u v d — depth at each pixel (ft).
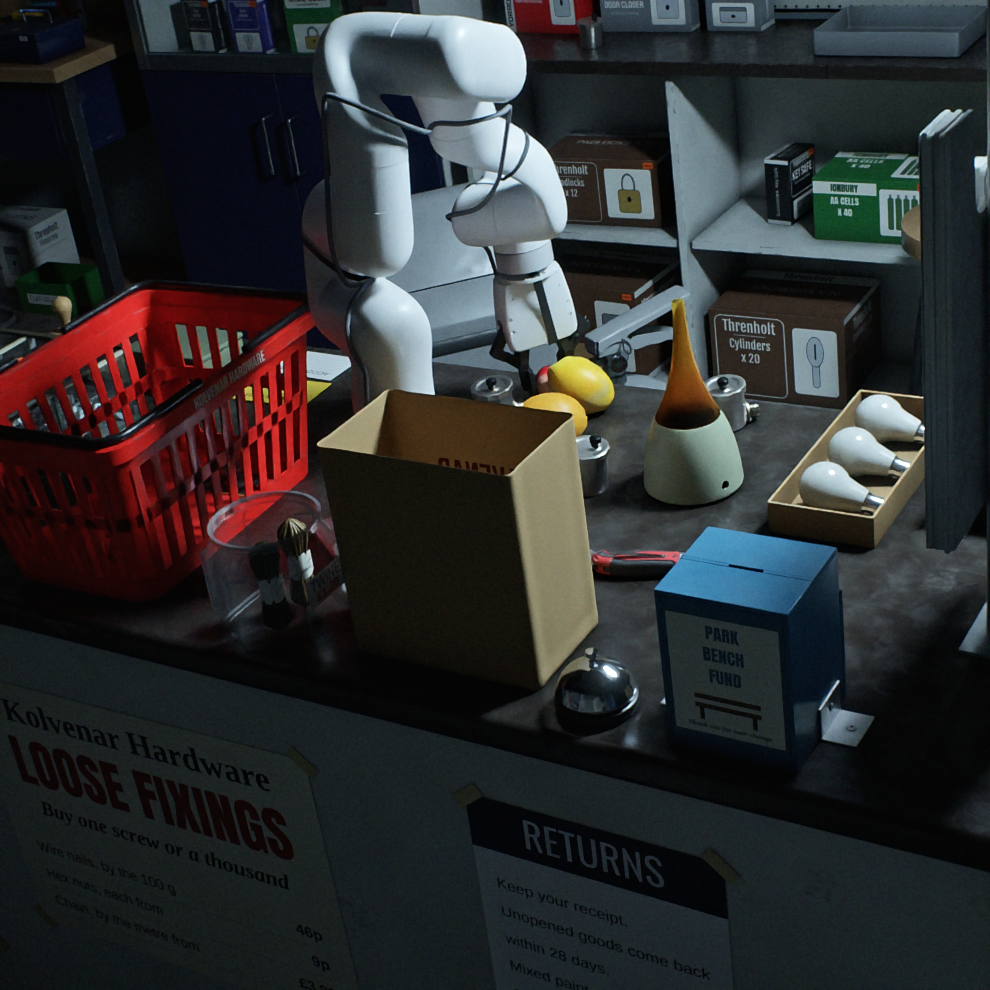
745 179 13.350
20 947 8.286
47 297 16.105
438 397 6.020
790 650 5.038
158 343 7.659
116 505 6.402
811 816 5.160
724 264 13.334
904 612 5.930
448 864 6.312
